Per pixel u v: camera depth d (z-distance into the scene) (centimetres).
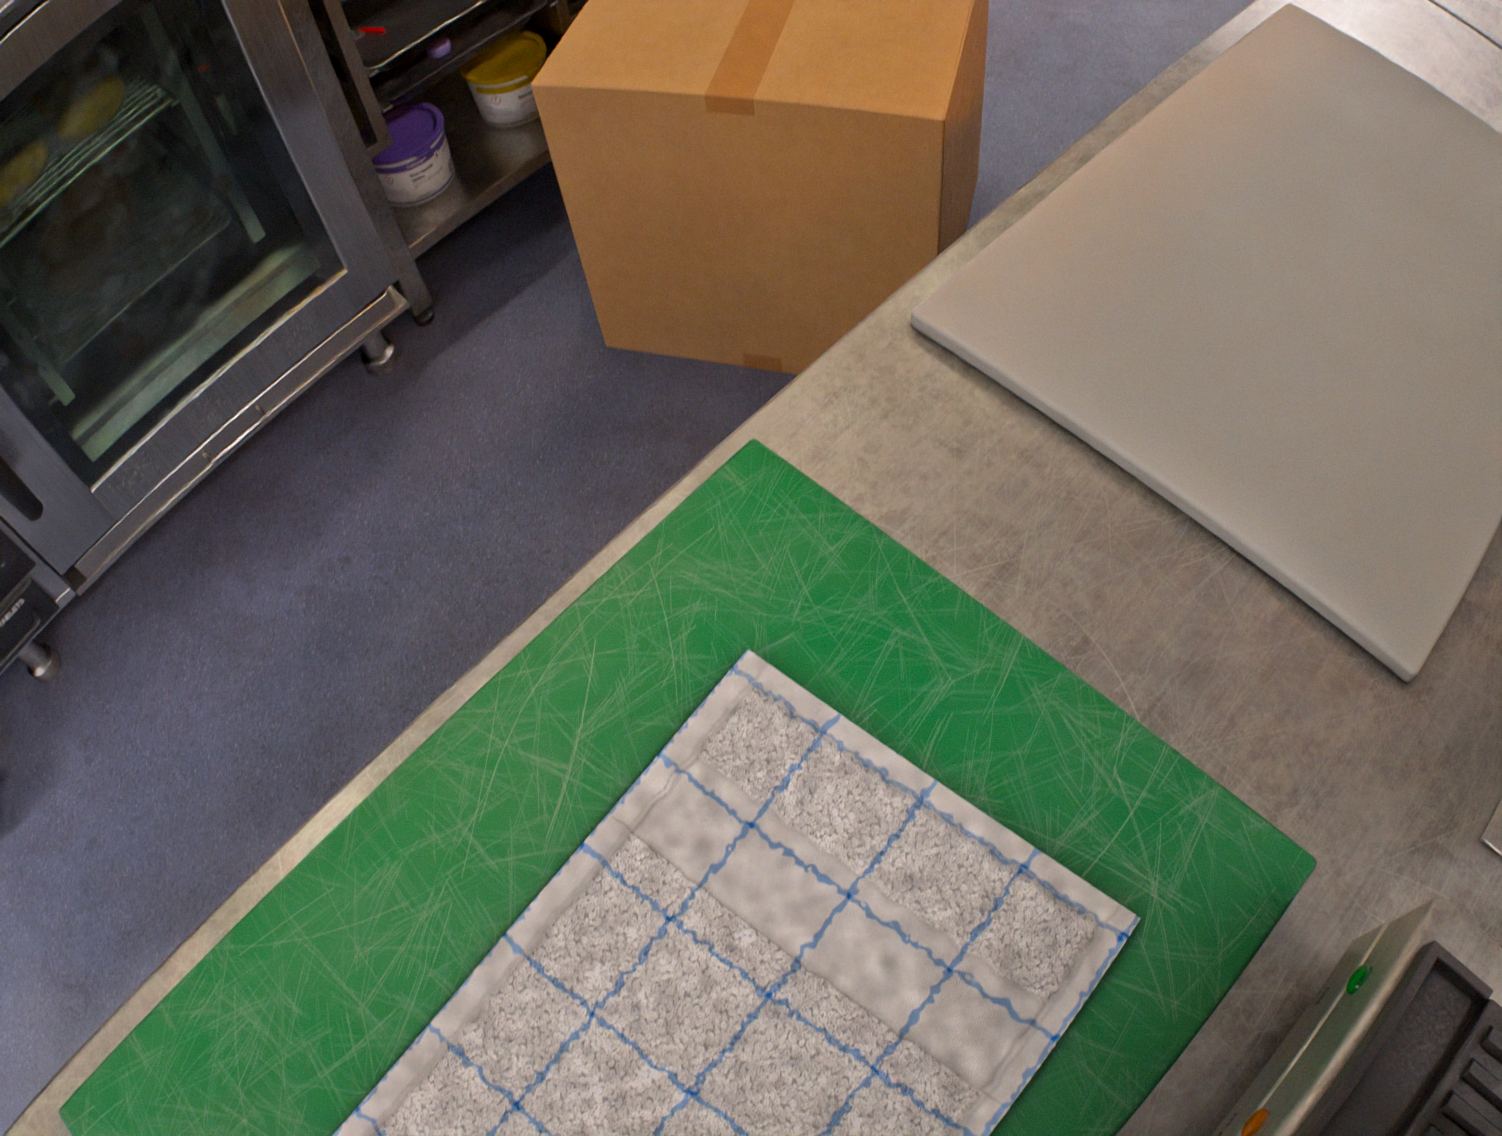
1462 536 46.5
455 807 42.7
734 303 157.7
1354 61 64.5
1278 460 49.3
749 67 127.1
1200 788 40.7
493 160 175.7
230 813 141.3
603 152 137.3
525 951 39.3
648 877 40.4
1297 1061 31.6
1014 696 43.2
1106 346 53.1
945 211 138.2
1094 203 58.0
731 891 40.0
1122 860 39.7
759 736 42.8
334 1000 39.1
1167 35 207.8
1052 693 43.1
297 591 157.6
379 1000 39.1
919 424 53.1
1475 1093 26.1
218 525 164.8
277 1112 36.9
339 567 159.0
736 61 127.9
